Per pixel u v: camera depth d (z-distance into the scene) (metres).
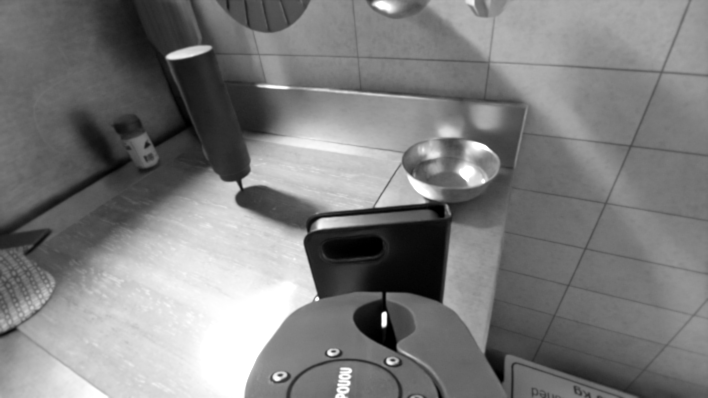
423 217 0.194
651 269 0.533
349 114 0.573
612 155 0.458
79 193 0.559
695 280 0.511
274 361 0.086
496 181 0.486
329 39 0.530
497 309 0.742
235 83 0.641
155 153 0.609
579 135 0.461
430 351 0.091
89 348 0.319
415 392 0.073
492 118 0.476
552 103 0.452
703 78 0.367
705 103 0.380
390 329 0.144
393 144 0.572
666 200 0.462
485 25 0.430
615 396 0.637
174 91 0.757
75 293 0.377
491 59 0.452
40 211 0.533
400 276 0.217
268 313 0.337
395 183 0.504
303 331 0.104
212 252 0.414
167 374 0.293
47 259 0.428
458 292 0.341
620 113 0.424
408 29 0.473
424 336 0.100
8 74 0.465
